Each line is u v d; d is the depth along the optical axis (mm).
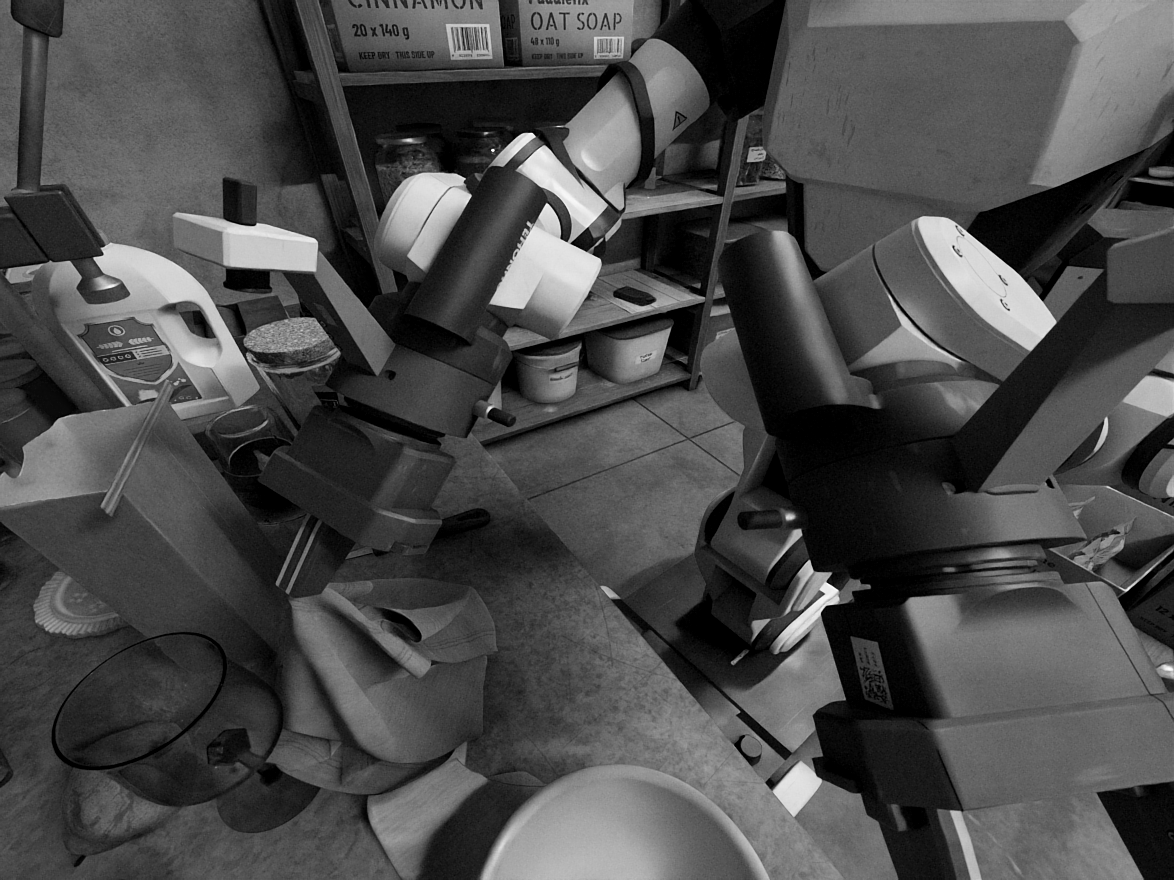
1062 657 167
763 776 905
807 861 344
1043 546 193
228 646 435
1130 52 293
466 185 337
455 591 482
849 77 386
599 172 517
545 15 1212
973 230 406
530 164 486
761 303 208
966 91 342
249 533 469
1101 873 950
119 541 333
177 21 1150
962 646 166
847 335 215
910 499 178
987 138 349
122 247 640
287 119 1346
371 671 407
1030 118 327
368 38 1070
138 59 1157
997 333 201
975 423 170
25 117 434
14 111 1116
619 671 449
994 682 162
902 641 168
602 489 1779
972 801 144
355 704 350
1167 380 327
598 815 339
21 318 507
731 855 303
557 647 467
